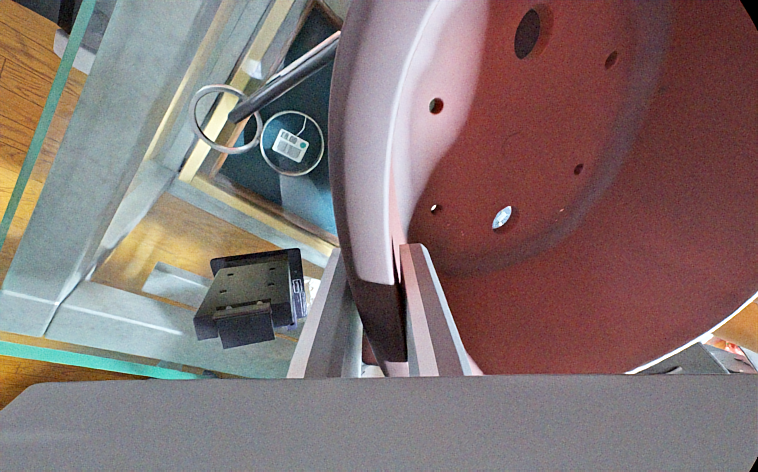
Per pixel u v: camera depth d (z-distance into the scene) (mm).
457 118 124
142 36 101
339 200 50
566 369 142
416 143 125
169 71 109
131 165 125
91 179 120
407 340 76
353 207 51
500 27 109
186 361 188
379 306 66
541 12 116
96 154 116
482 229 164
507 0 105
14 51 707
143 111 113
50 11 578
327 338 55
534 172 152
